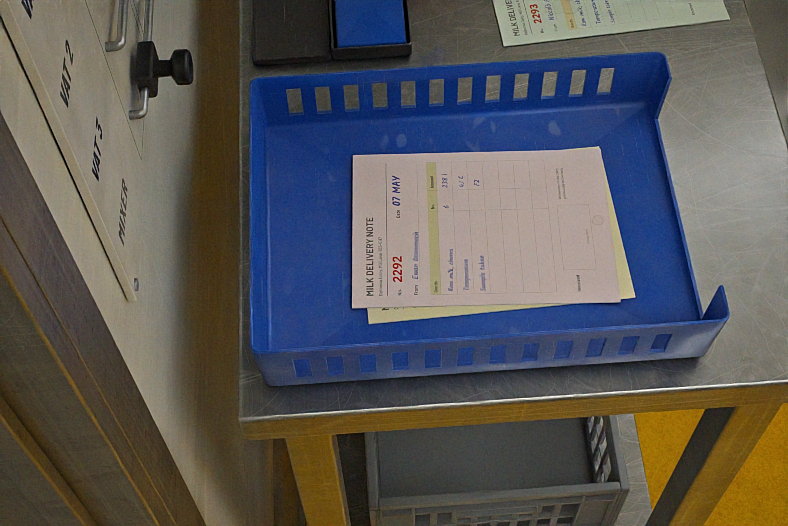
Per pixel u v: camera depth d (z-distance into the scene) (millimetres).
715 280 917
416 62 1040
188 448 935
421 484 1492
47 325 550
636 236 935
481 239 933
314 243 938
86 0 657
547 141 986
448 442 1521
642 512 1479
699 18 1057
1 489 706
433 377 879
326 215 952
